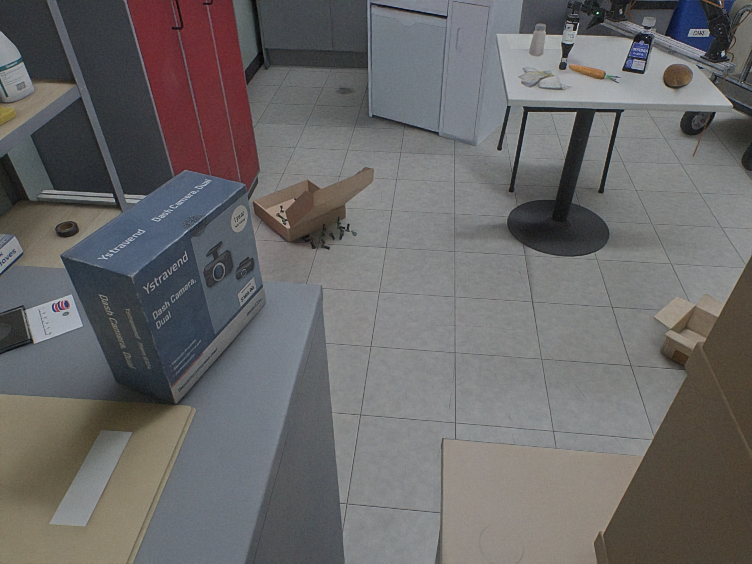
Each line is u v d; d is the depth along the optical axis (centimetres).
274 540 53.3
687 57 216.7
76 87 152.8
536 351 203.1
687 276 235.3
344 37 401.4
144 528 46.1
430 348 204.3
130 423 53.6
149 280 47.2
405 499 159.8
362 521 155.0
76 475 49.5
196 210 52.8
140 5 165.9
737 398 19.0
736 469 18.7
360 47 404.7
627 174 300.5
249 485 49.0
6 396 56.2
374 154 319.0
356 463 168.6
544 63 216.8
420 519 155.4
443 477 83.3
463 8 287.6
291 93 386.9
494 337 208.5
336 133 339.6
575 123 229.7
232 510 47.3
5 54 138.5
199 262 52.9
